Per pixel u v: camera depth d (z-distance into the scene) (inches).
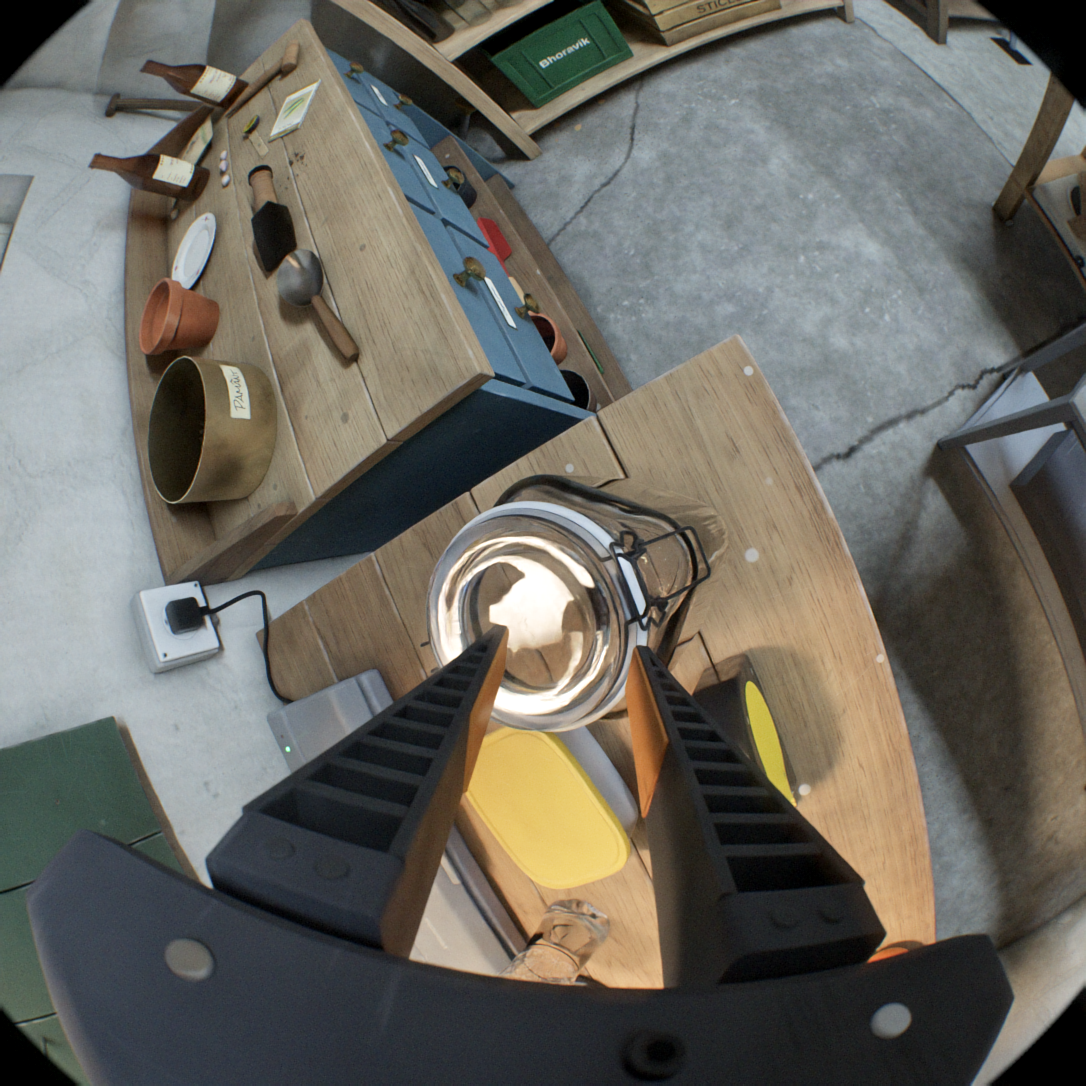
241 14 23.26
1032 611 33.71
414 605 19.98
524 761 15.83
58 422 18.57
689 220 45.00
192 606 20.31
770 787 3.57
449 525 18.89
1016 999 19.30
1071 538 24.77
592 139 47.77
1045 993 14.87
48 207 17.93
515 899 19.68
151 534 22.23
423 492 28.42
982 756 36.51
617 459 16.18
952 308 34.59
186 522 23.34
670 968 2.68
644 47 38.48
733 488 14.56
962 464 36.55
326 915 2.05
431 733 3.98
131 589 20.20
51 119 15.91
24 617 14.52
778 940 1.97
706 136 42.32
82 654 16.69
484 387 19.49
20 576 14.88
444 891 18.25
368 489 23.94
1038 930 27.72
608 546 8.00
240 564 23.54
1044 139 12.95
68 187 19.51
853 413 41.03
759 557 14.42
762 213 41.64
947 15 15.70
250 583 26.53
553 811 15.59
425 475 25.87
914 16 22.68
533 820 15.96
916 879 12.28
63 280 19.56
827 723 13.83
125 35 15.64
